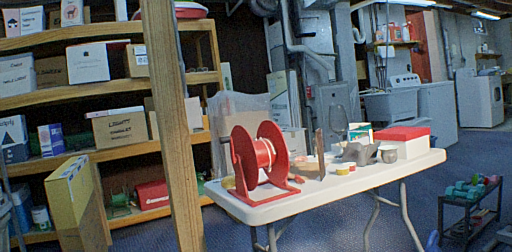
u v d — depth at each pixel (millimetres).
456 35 5866
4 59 2118
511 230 1678
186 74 2810
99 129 2484
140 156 3842
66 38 2365
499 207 1877
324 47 3541
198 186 3061
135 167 3817
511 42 6417
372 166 1171
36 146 2555
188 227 1094
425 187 2940
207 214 3023
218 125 2796
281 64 3425
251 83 4498
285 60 3356
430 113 4186
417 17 5805
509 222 1734
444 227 2075
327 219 2550
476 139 4511
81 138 2737
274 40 3641
